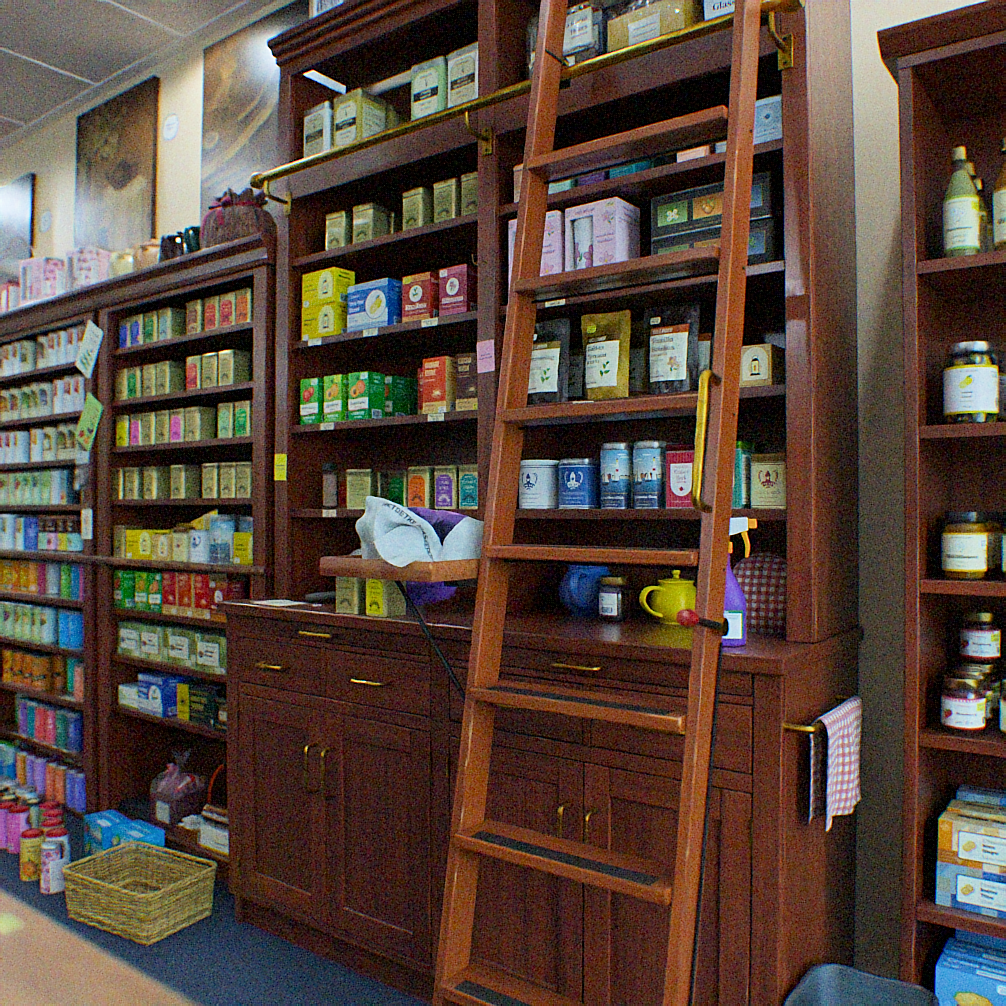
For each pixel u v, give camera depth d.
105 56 3.335
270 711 2.218
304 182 2.392
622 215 1.880
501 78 2.053
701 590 1.350
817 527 1.599
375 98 2.365
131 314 3.101
